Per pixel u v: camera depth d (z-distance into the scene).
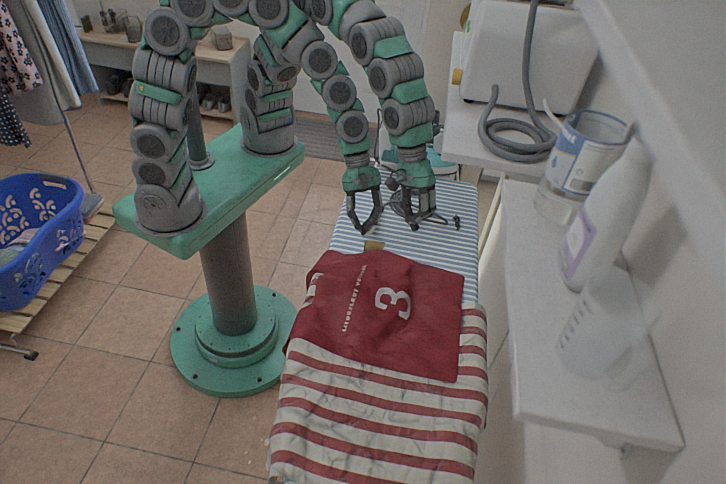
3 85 1.629
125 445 1.664
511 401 1.097
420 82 0.907
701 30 0.296
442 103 3.204
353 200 1.127
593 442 0.678
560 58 0.875
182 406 1.782
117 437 1.681
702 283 0.507
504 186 0.783
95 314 2.045
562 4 0.914
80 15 3.000
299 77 3.263
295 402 0.868
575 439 0.736
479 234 2.615
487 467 1.194
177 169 1.125
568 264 0.618
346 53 3.092
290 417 0.846
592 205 0.574
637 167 0.518
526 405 0.502
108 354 1.913
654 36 0.282
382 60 0.878
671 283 0.562
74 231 2.110
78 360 1.883
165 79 0.973
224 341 1.835
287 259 2.368
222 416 1.767
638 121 0.238
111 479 1.582
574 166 0.653
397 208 1.311
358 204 1.324
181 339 1.935
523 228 0.710
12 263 1.704
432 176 0.959
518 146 0.830
